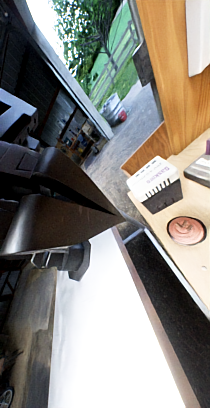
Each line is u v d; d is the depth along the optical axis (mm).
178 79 158
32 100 3092
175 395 120
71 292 362
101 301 256
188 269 173
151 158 573
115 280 251
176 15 113
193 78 161
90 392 189
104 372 187
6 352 2654
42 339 1665
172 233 177
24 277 4549
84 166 4106
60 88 3059
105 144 3233
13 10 1290
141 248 1033
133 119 2404
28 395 1372
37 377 1384
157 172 170
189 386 136
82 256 376
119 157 2164
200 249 171
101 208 61
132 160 552
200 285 154
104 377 183
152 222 258
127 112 2906
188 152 256
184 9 111
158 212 257
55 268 2388
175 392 121
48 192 66
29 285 3466
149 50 136
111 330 209
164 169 162
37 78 2797
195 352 538
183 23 118
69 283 393
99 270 304
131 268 258
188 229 150
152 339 157
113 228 365
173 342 614
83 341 247
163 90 165
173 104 183
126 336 185
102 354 203
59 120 3651
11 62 2359
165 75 151
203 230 154
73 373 231
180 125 216
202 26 111
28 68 2630
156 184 166
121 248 299
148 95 2317
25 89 2890
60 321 343
